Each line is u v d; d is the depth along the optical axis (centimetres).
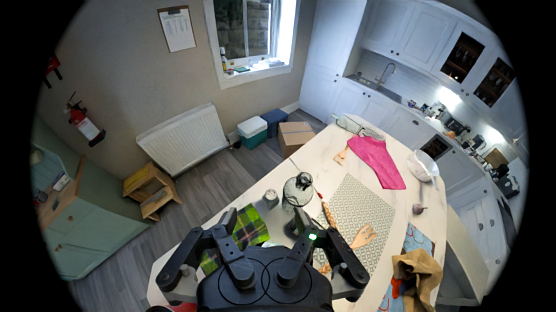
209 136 132.3
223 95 126.5
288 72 171.5
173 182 130.7
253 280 5.8
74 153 40.8
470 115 85.6
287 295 5.1
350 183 49.9
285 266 6.3
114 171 76.9
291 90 206.5
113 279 54.9
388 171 56.0
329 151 61.8
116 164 76.5
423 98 130.2
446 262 41.1
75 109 34.6
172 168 116.8
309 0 107.7
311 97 218.6
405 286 24.9
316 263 32.1
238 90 136.0
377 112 151.3
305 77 202.3
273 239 36.1
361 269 6.3
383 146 67.3
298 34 137.3
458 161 92.0
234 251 7.4
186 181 137.1
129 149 81.6
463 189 91.8
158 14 45.0
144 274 69.8
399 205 44.6
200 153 135.2
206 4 59.5
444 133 96.7
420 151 59.4
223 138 148.5
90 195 44.2
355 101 166.5
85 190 41.4
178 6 49.6
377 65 155.4
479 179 72.0
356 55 150.9
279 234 37.1
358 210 42.6
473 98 65.2
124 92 59.0
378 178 52.6
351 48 128.2
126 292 53.0
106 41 32.3
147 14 40.7
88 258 43.1
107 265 60.3
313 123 229.1
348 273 6.4
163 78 75.7
